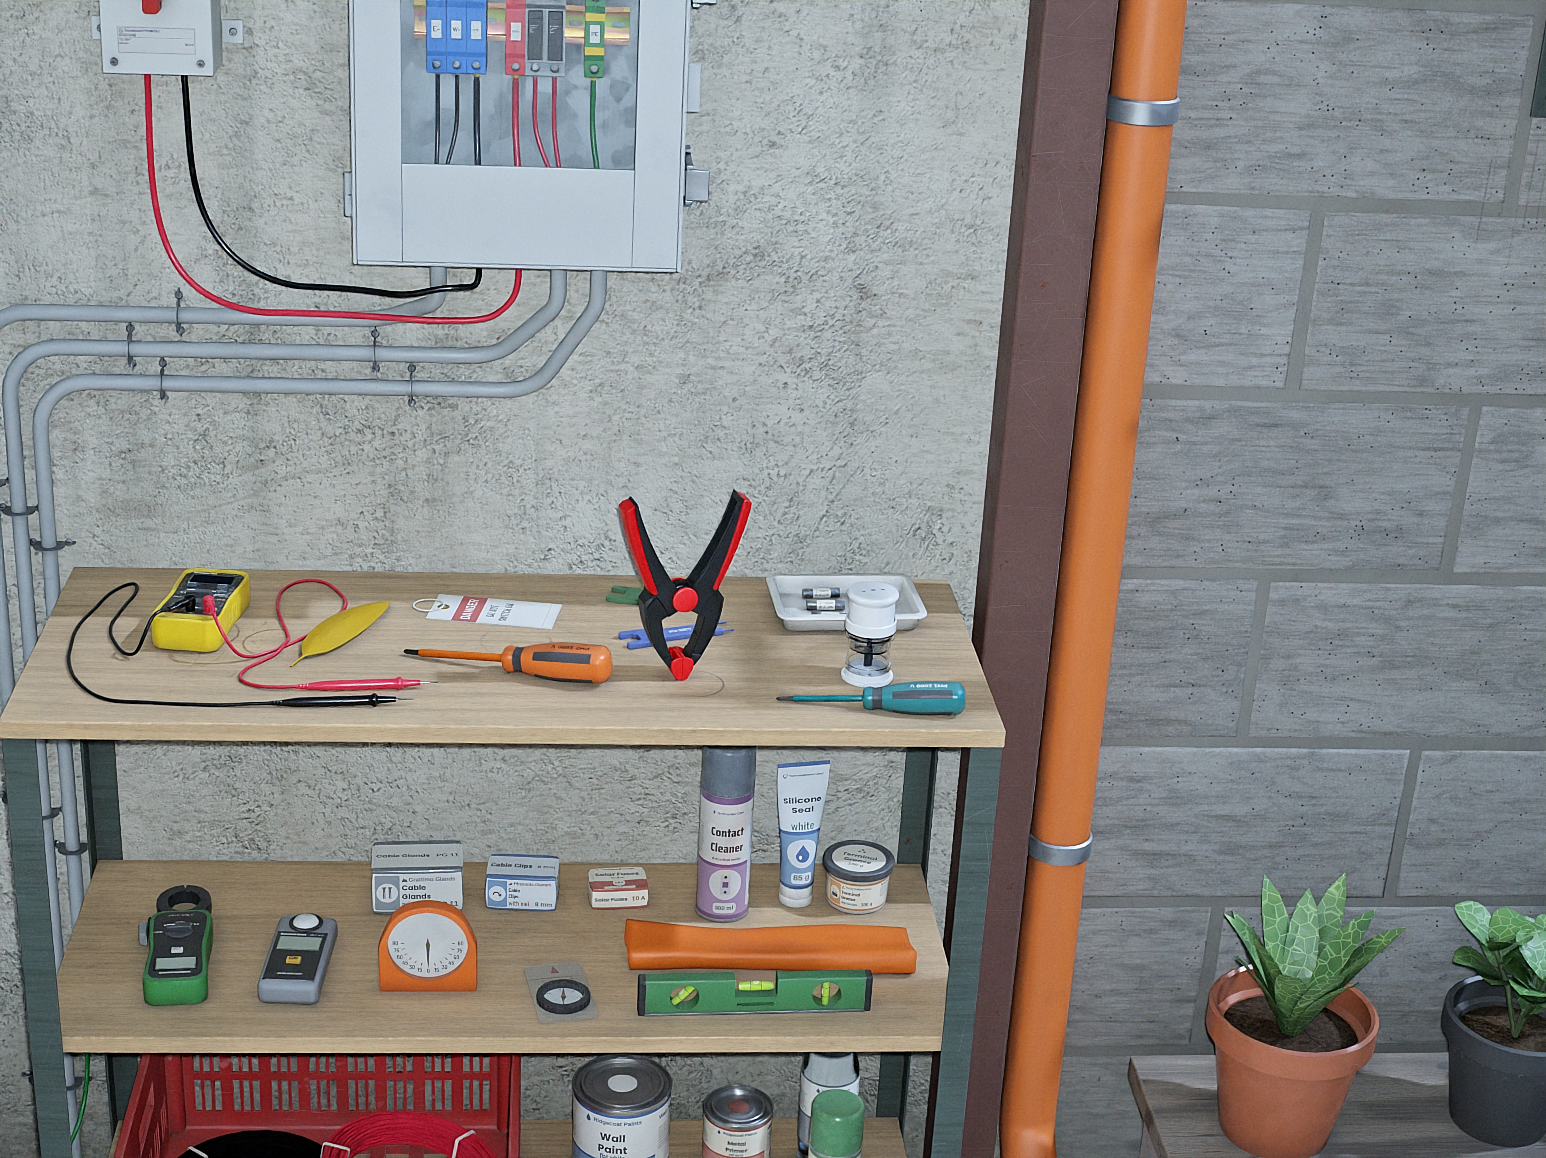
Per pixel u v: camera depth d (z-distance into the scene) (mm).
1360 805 2604
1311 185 2316
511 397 2319
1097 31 2141
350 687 2132
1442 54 2274
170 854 2508
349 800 2499
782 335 2332
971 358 2358
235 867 2493
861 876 2445
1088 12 2134
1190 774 2570
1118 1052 2713
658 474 2380
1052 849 2498
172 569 2368
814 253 2302
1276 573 2484
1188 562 2469
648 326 2317
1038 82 2157
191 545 2370
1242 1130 2490
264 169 2225
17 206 2219
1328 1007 2540
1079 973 2664
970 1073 2589
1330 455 2434
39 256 2240
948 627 2334
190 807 2487
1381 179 2319
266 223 2245
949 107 2255
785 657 2249
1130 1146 2767
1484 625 2529
